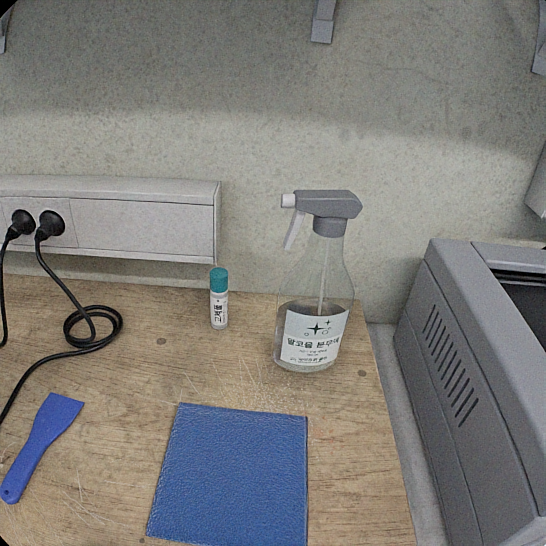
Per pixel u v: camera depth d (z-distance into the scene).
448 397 0.407
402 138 0.461
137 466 0.358
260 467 0.367
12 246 0.494
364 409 0.441
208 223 0.477
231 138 0.464
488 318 0.361
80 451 0.360
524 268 0.461
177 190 0.462
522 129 0.445
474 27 0.374
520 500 0.253
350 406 0.444
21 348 0.458
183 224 0.478
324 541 0.315
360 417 0.432
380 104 0.437
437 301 0.455
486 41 0.383
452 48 0.392
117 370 0.453
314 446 0.397
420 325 0.500
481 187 0.498
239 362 0.485
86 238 0.489
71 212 0.467
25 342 0.468
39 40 0.376
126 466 0.356
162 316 0.539
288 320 0.431
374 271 0.583
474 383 0.356
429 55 0.399
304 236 0.547
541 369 0.307
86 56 0.396
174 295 0.579
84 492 0.325
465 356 0.379
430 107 0.436
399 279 0.592
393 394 0.523
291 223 0.382
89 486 0.331
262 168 0.487
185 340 0.506
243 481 0.353
